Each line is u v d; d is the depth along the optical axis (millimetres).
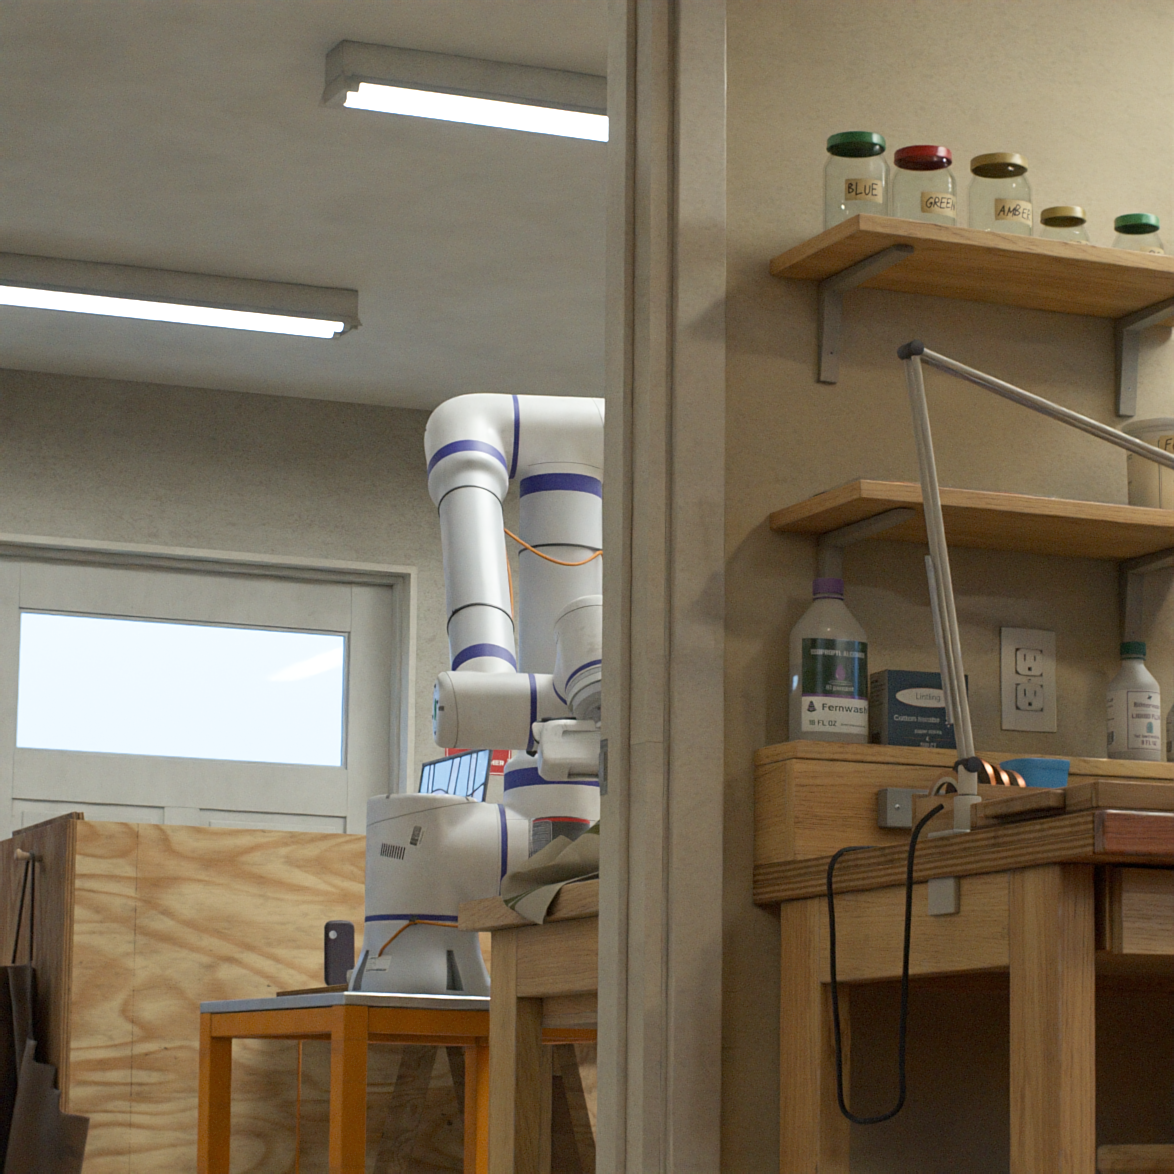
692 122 3648
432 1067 6136
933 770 3555
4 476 9074
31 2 6162
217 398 9347
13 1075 6248
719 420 3609
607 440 3690
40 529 9093
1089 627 3772
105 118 6871
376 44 6390
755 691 3595
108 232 7741
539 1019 4289
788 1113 3468
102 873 6130
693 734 3544
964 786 3218
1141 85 3908
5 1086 6217
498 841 4641
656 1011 3497
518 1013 4279
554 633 4374
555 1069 6437
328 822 9431
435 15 6225
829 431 3676
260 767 9364
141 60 6497
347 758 9474
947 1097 3617
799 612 3630
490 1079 4337
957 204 3783
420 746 9437
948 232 3524
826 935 3421
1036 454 3777
